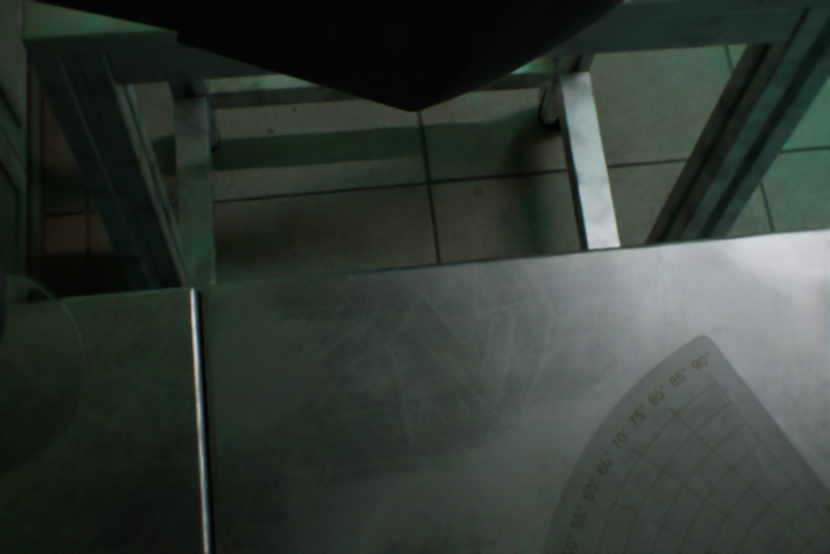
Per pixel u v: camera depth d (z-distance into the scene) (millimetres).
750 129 829
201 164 1348
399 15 140
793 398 511
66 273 1441
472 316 519
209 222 1322
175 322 513
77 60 676
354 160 1514
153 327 512
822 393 512
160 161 1502
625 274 530
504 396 506
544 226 1490
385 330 515
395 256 1467
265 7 142
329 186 1499
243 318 515
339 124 1532
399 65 149
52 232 1461
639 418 505
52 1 154
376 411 502
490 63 149
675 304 525
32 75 1466
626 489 493
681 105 1563
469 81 153
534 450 498
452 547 482
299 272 1454
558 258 531
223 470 490
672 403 508
